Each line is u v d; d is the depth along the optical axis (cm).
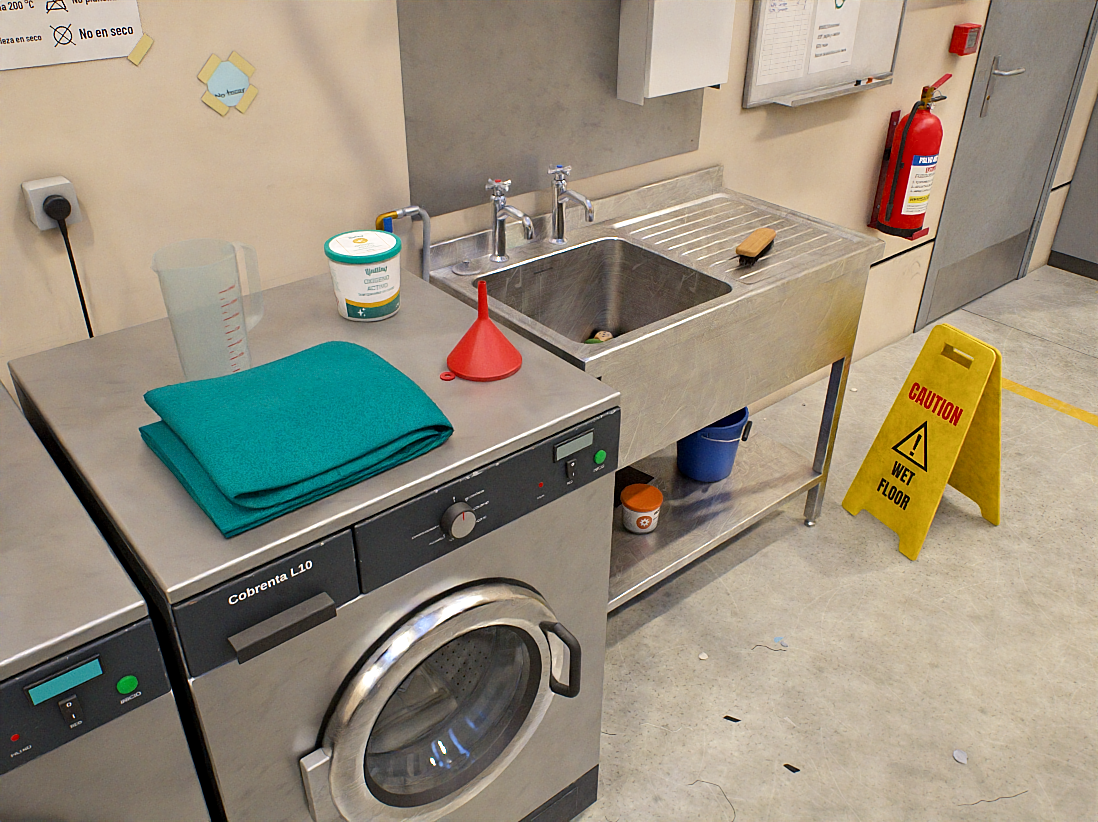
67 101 150.2
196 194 170.1
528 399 139.1
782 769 203.9
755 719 215.6
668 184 249.6
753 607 247.3
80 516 114.1
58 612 99.9
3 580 104.1
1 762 97.9
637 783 200.6
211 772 121.8
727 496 255.8
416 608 133.0
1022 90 362.3
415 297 169.7
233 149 171.1
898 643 236.5
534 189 221.8
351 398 125.1
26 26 142.1
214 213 173.7
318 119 179.4
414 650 128.8
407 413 124.8
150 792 113.8
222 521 110.9
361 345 140.0
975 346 246.5
